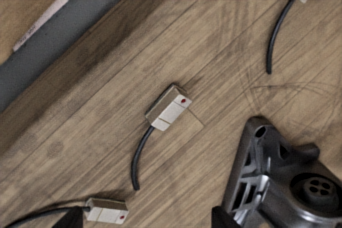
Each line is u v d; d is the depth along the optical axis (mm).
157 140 315
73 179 300
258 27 299
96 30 282
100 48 270
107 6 367
